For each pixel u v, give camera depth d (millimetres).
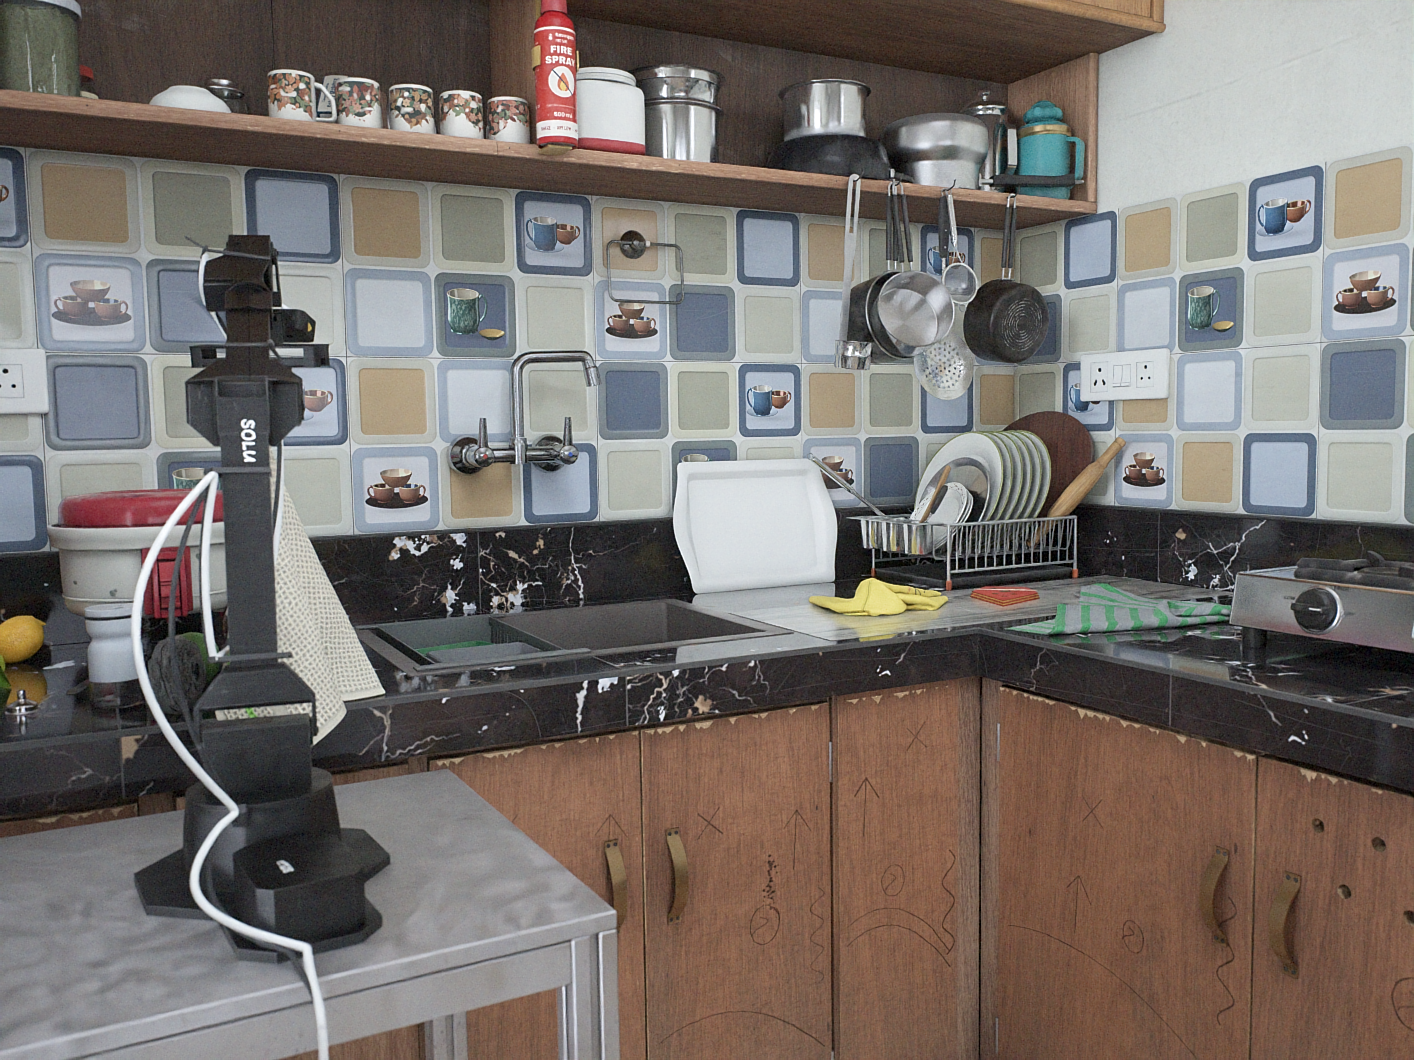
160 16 1844
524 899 997
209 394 1055
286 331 1412
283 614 1319
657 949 1640
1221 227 2195
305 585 1393
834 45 2354
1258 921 1448
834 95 2195
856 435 2513
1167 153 2301
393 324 2043
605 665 1597
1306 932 1391
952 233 2241
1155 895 1589
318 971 869
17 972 875
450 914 969
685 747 1639
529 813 1537
